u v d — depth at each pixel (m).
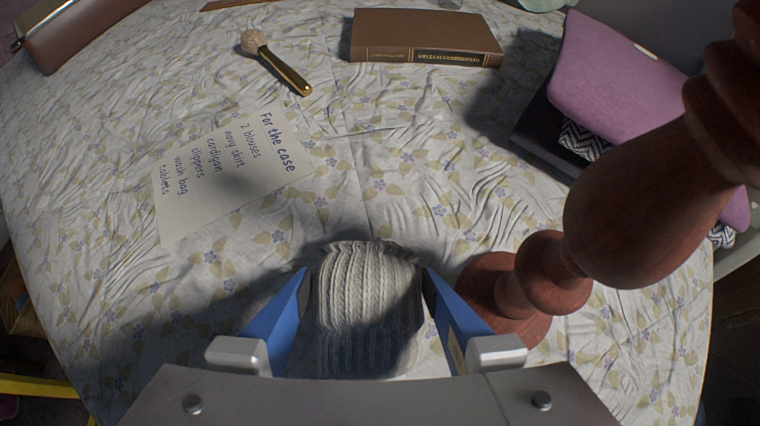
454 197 0.241
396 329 0.154
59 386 0.363
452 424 0.063
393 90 0.302
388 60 0.321
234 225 0.227
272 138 0.268
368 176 0.249
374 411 0.068
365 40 0.311
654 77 0.232
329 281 0.164
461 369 0.102
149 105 0.304
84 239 0.219
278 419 0.064
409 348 0.152
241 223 0.228
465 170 0.254
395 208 0.235
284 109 0.289
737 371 0.297
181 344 0.183
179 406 0.062
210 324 0.191
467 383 0.077
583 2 0.437
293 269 0.211
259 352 0.089
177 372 0.074
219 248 0.218
